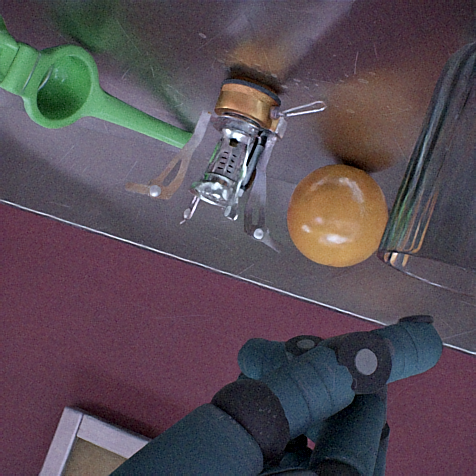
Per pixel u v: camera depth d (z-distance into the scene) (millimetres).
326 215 562
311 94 477
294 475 190
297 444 267
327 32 384
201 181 483
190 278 759
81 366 773
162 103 615
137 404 745
